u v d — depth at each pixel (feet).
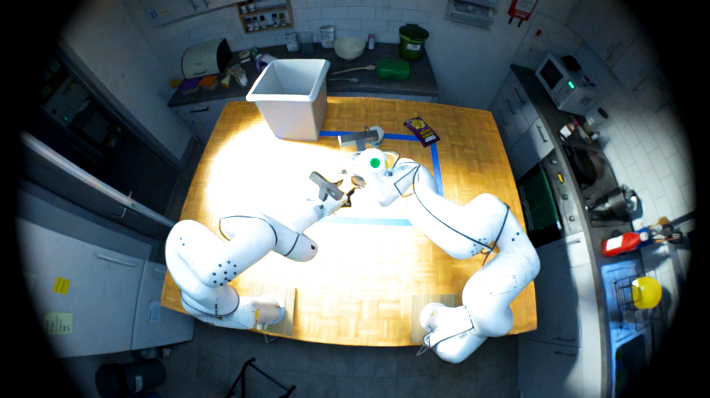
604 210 3.026
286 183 3.433
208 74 4.711
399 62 4.266
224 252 1.122
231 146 3.778
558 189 3.790
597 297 2.451
